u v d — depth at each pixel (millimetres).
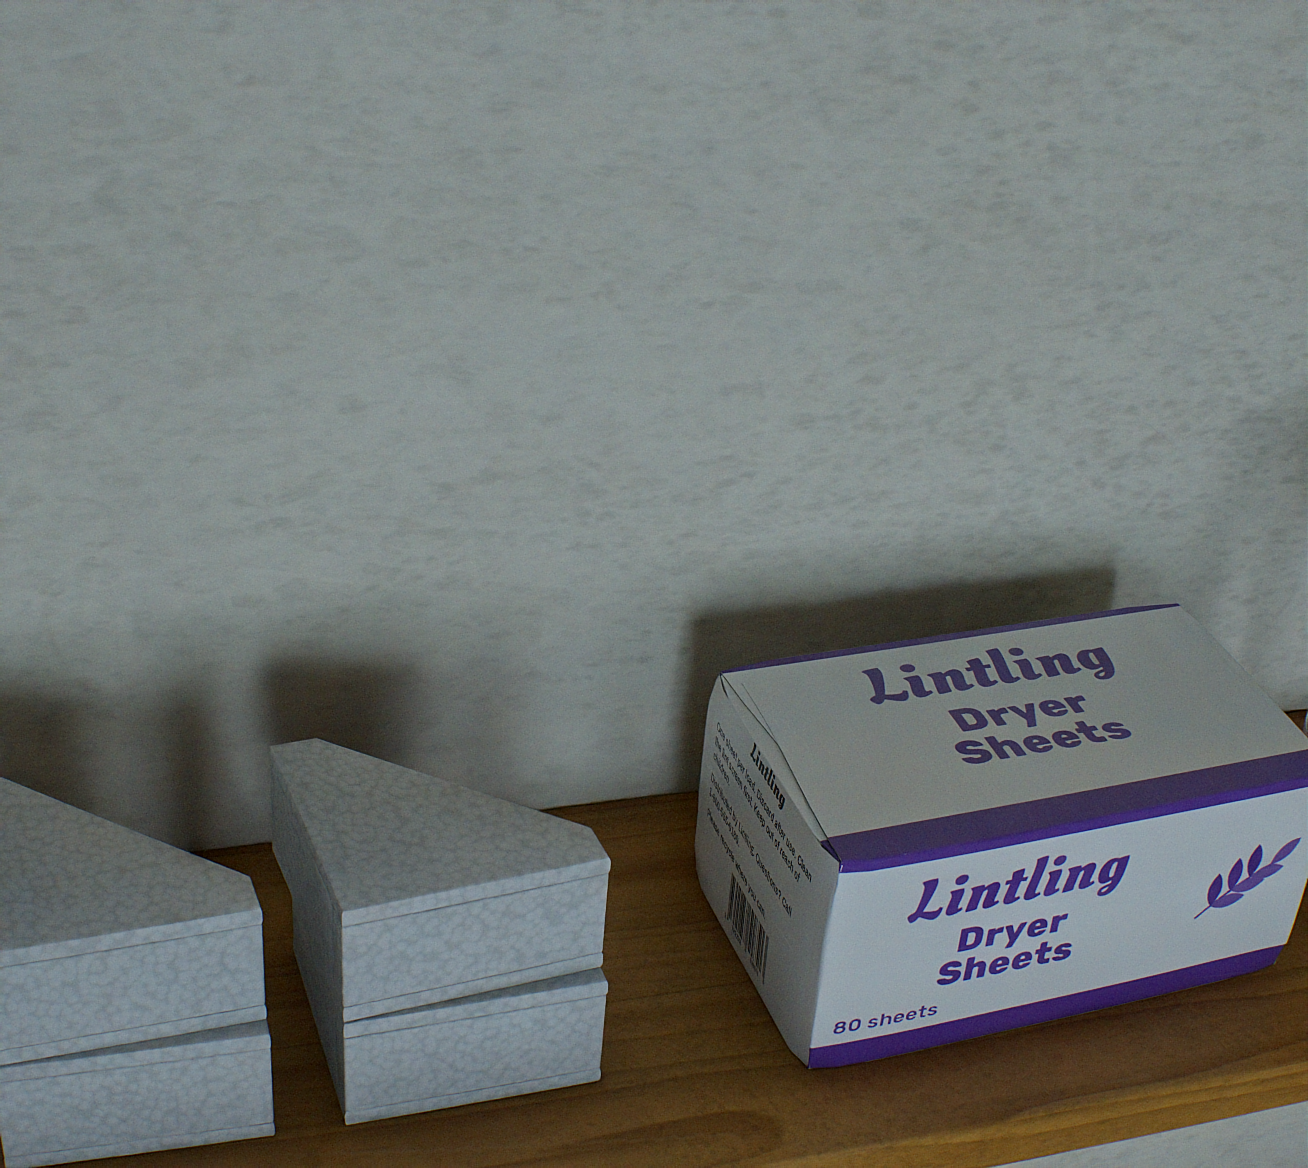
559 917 603
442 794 617
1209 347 719
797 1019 643
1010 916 636
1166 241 691
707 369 670
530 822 609
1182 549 762
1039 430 717
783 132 634
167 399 624
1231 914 672
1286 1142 974
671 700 734
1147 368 716
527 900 596
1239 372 728
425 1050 609
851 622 738
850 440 698
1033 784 639
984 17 631
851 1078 646
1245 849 658
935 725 661
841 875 606
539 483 675
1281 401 739
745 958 679
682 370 667
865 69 630
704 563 708
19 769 677
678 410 674
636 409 670
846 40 623
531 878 592
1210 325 714
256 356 625
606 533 691
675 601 713
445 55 593
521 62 600
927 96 640
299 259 613
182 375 622
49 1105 581
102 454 628
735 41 614
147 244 598
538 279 637
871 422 697
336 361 633
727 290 657
